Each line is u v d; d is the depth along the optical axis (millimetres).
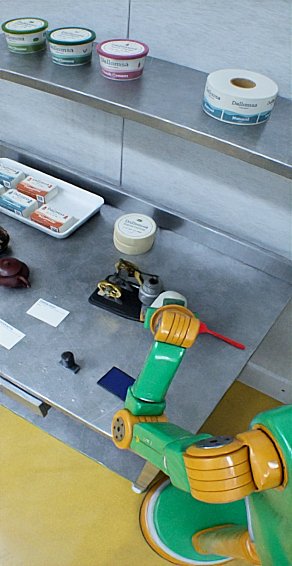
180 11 828
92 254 1242
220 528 1291
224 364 1061
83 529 1535
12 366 1026
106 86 852
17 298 1140
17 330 1082
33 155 1372
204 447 500
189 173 1188
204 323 1127
